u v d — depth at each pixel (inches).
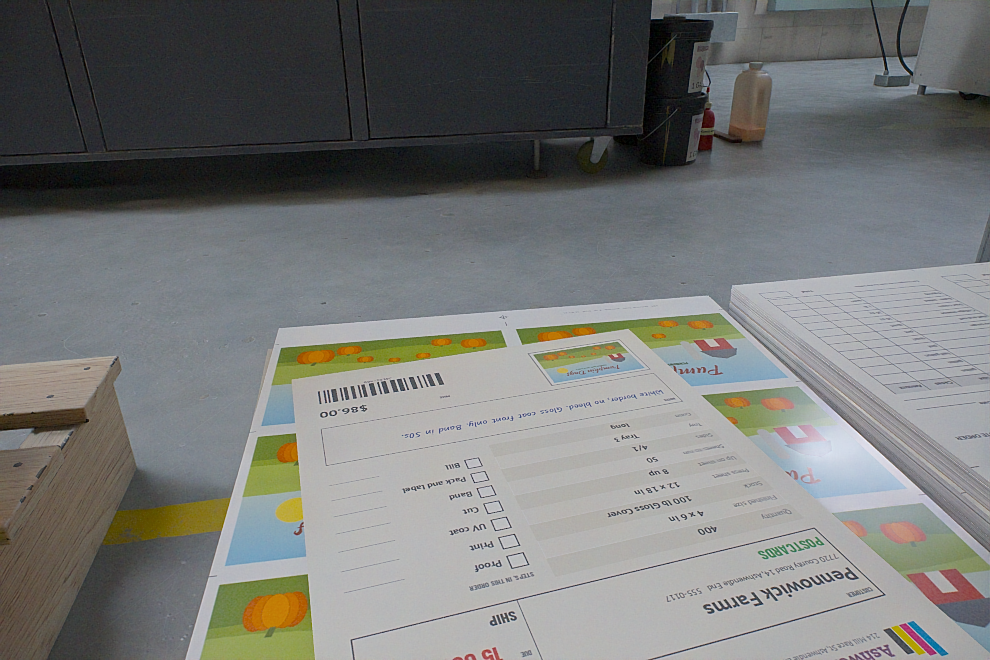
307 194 73.09
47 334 44.14
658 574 10.84
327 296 48.78
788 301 18.86
